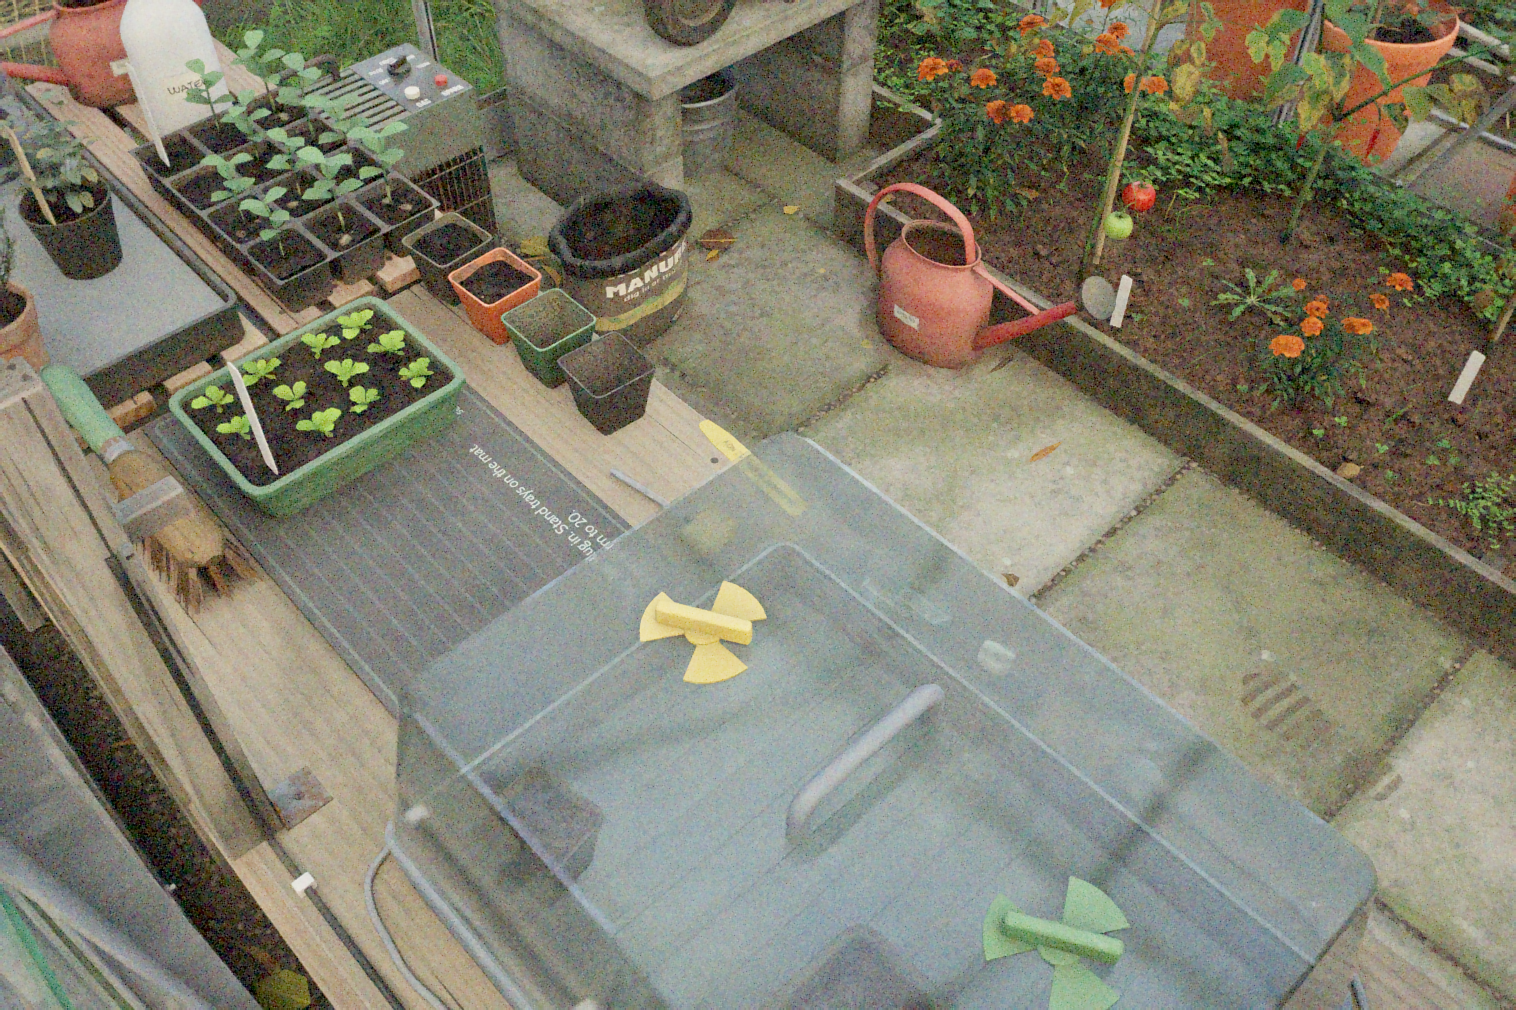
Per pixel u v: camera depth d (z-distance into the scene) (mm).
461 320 1402
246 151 1533
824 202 2814
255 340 1381
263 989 1689
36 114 1591
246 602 1153
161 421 1295
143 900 456
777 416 2385
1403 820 1853
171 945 545
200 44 1559
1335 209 2625
